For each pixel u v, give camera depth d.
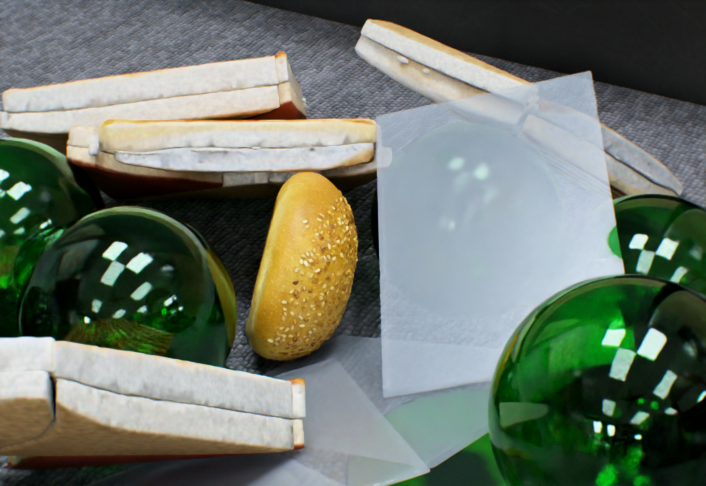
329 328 0.529
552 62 0.774
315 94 0.753
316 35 0.820
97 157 0.546
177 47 0.806
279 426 0.430
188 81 0.580
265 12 0.849
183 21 0.838
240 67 0.580
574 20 0.755
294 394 0.442
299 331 0.518
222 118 0.587
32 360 0.343
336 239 0.519
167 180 0.573
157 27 0.830
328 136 0.549
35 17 0.844
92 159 0.545
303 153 0.545
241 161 0.541
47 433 0.364
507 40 0.782
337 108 0.739
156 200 0.656
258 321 0.517
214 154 0.539
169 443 0.392
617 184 0.584
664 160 0.689
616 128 0.718
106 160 0.551
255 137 0.542
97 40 0.815
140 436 0.371
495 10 0.777
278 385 0.433
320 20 0.839
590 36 0.754
